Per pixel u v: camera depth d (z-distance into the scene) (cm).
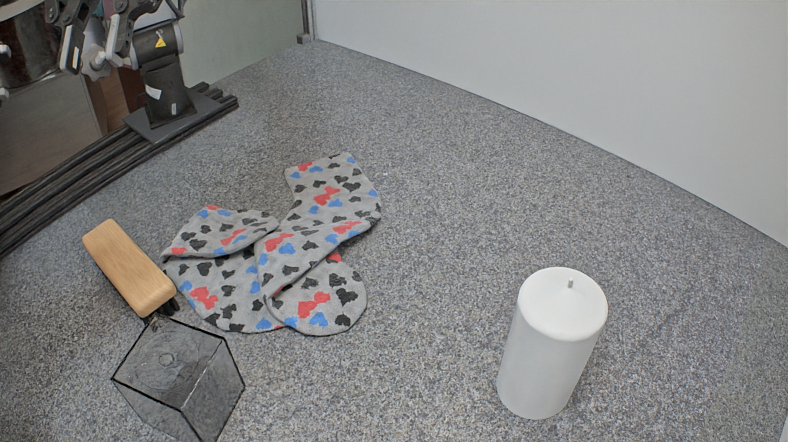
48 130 182.0
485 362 49.9
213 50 168.0
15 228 61.0
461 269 58.3
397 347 51.3
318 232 59.1
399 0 83.9
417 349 51.1
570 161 72.4
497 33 75.6
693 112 61.3
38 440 41.7
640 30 60.1
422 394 47.6
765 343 49.4
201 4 154.5
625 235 61.9
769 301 53.6
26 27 153.4
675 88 61.3
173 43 69.6
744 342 49.7
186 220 64.4
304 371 49.3
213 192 68.2
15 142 176.2
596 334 37.4
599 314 37.6
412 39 87.2
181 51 71.5
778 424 42.0
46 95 172.7
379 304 55.0
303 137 76.7
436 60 86.5
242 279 56.3
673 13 55.5
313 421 45.6
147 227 63.6
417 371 49.3
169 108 75.4
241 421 45.3
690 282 56.3
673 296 54.9
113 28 33.9
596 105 71.4
